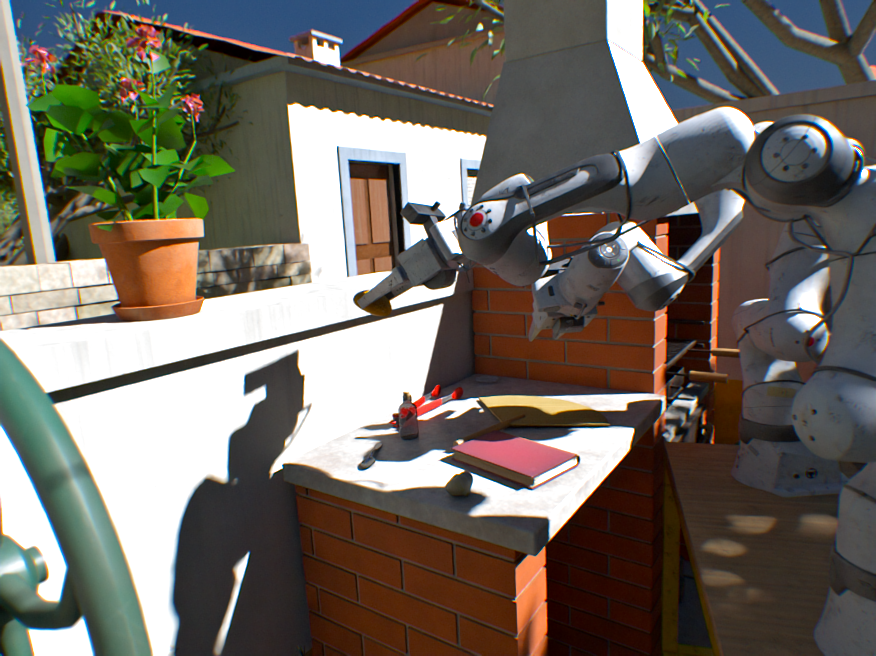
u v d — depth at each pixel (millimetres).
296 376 1210
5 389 407
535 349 1638
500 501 956
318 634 1249
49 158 982
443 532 996
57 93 890
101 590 378
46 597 847
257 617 1165
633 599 1606
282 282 6162
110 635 378
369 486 1040
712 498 1226
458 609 1009
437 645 1053
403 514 1000
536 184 856
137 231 965
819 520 1118
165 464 985
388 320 1443
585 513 1642
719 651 817
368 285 1403
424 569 1038
